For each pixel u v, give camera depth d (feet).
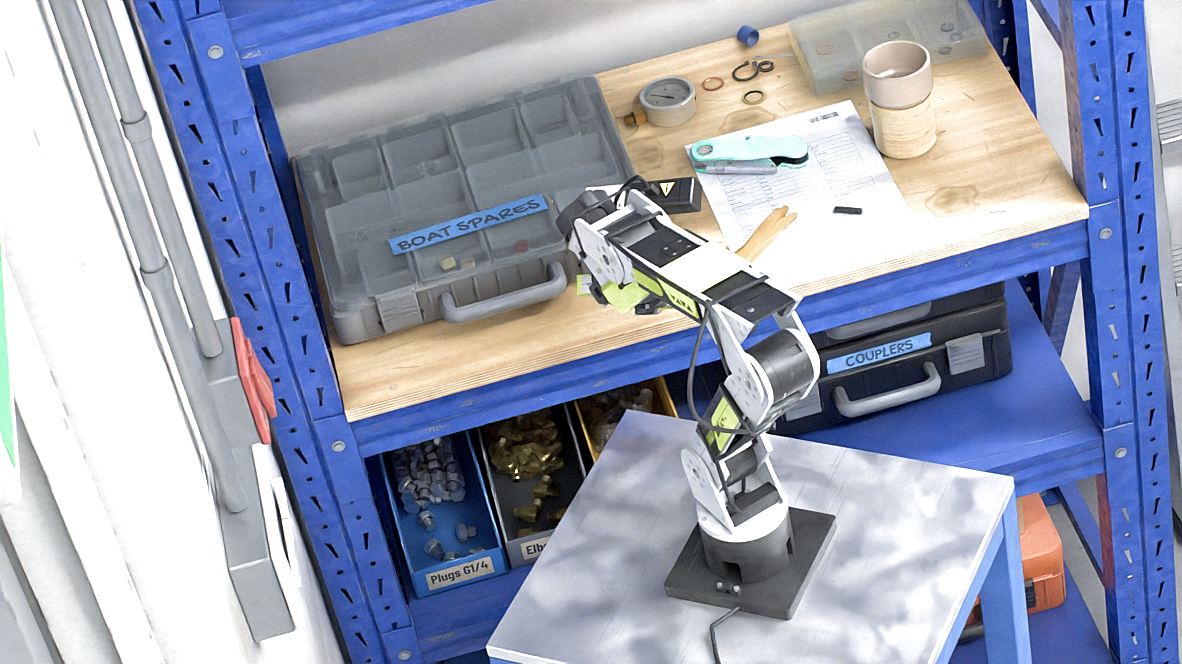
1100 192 10.223
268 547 7.442
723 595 9.372
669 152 10.920
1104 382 10.809
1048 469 11.031
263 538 7.461
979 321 11.098
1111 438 10.986
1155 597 11.622
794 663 9.148
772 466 9.882
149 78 9.141
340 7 9.081
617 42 11.475
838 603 9.319
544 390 10.236
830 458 9.861
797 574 9.386
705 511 9.373
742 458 9.235
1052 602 12.169
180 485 6.808
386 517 12.429
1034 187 10.359
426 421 10.207
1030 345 11.468
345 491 10.314
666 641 9.324
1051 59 11.995
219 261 9.580
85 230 6.265
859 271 10.183
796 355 8.446
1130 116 10.037
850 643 9.172
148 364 6.824
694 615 9.393
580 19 11.369
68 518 6.448
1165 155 12.454
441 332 10.317
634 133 11.056
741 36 11.349
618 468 10.014
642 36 11.483
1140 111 10.033
